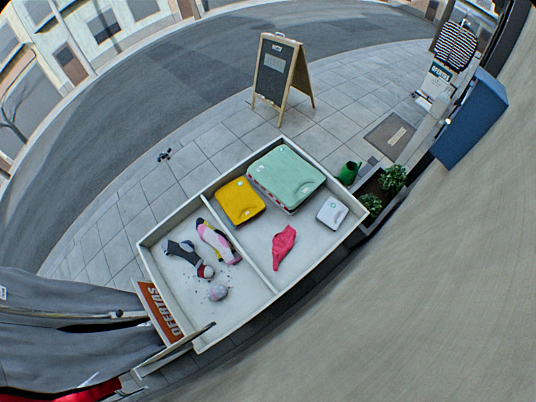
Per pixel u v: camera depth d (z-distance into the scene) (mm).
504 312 59
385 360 148
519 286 57
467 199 257
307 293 1379
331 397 149
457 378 57
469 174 315
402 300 236
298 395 195
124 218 1780
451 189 388
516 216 98
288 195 846
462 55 1204
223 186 926
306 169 890
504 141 189
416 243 375
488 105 265
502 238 109
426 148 1869
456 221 252
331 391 161
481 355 54
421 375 90
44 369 141
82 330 422
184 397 507
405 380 99
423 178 1051
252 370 452
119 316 502
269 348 595
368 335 229
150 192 1875
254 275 804
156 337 728
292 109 2186
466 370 56
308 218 885
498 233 120
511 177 133
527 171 97
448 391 54
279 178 877
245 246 855
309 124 2066
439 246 256
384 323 223
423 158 1273
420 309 176
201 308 757
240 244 860
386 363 142
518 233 85
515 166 129
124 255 1616
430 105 864
